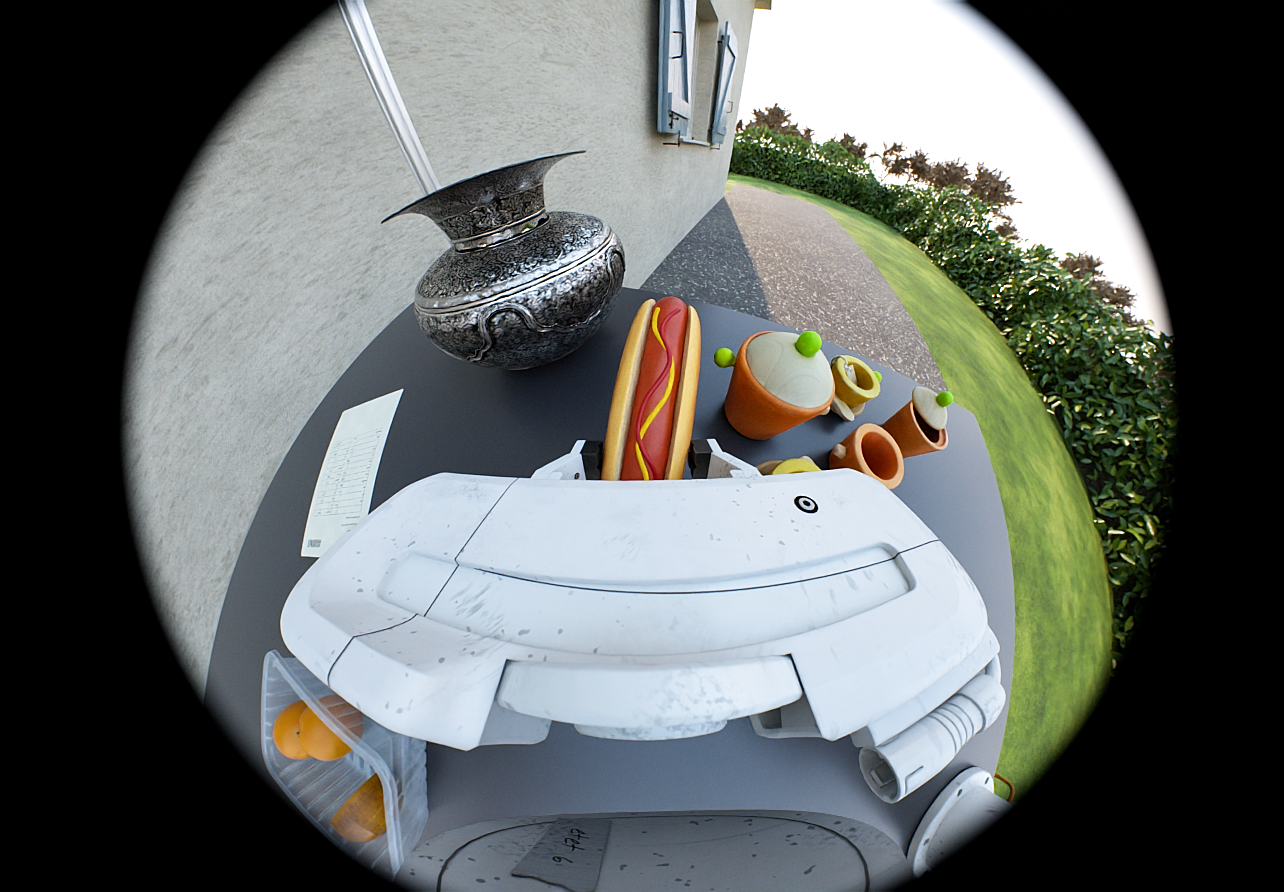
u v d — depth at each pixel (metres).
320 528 0.124
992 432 0.991
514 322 0.121
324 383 0.227
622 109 0.551
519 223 0.115
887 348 1.364
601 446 0.121
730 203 3.292
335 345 0.230
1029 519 0.617
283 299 0.127
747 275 1.728
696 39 0.677
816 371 0.112
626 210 0.975
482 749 0.066
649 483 0.076
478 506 0.061
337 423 0.188
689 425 0.117
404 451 0.173
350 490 0.148
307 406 0.204
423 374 0.222
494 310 0.112
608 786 0.061
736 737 0.079
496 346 0.131
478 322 0.114
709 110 1.243
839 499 0.063
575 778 0.063
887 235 4.104
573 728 0.083
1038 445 0.903
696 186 1.843
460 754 0.060
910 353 1.365
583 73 0.331
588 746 0.077
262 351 0.118
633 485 0.075
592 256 0.131
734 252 1.980
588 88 0.383
